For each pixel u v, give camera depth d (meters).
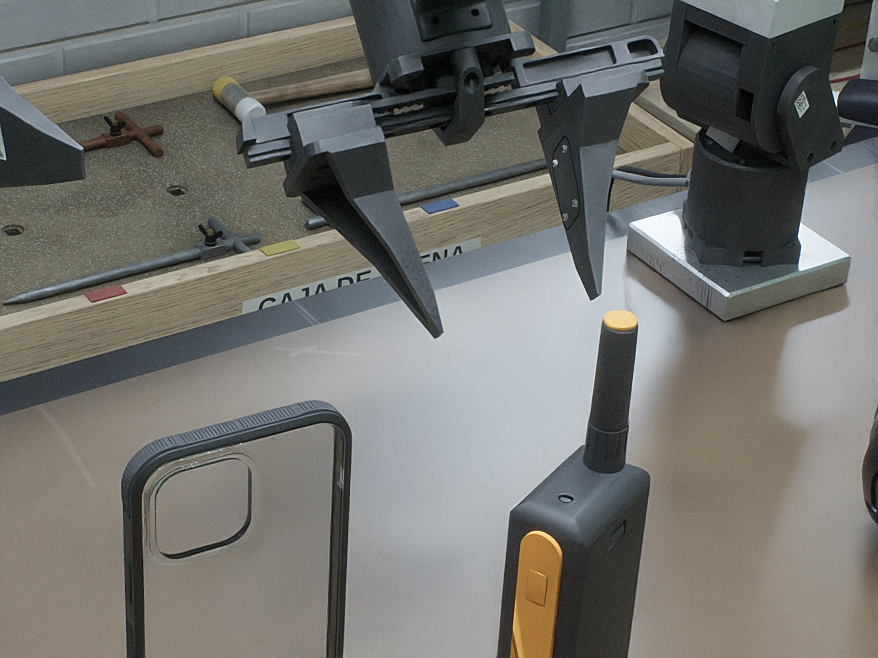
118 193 2.492
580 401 1.069
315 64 2.799
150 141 2.578
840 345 1.126
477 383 1.078
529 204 2.461
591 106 0.828
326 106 0.809
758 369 1.102
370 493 0.996
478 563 0.957
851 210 1.249
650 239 1.175
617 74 0.849
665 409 1.067
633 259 1.189
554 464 1.023
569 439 1.041
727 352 1.114
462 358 1.096
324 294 1.147
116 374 1.073
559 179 0.863
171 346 1.097
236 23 2.741
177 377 1.068
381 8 0.829
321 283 2.347
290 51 2.767
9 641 0.897
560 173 0.862
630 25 3.111
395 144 2.631
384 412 1.052
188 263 2.369
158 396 1.053
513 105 0.846
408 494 0.997
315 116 0.806
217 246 2.378
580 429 1.049
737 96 1.080
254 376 1.072
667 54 1.102
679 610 0.937
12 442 1.015
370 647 0.906
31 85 2.601
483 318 1.129
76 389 1.060
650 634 0.923
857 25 3.119
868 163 1.307
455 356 1.097
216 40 2.737
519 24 2.997
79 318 2.195
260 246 2.408
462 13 0.822
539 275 1.169
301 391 1.063
